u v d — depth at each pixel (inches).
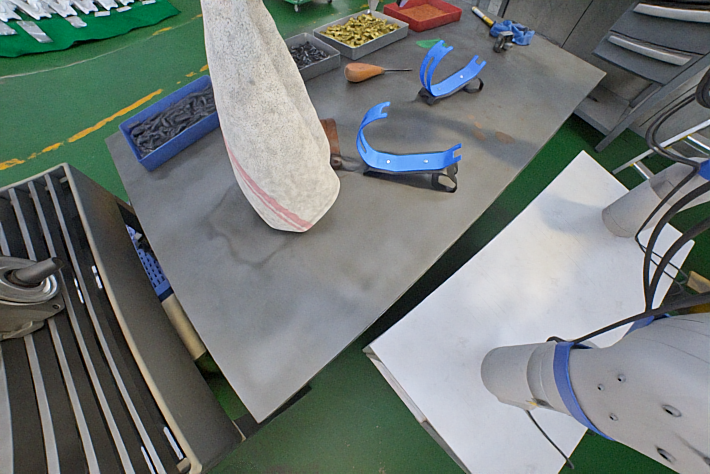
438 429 15.12
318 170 12.08
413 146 18.81
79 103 71.50
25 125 66.25
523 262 20.24
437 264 50.01
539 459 14.11
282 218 13.90
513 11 77.01
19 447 10.42
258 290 14.01
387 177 17.49
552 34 73.12
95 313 12.99
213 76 8.04
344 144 18.71
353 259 14.94
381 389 40.46
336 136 18.52
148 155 16.47
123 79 77.32
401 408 39.21
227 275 14.31
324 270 14.62
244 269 14.50
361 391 40.26
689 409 5.23
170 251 14.82
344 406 39.20
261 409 11.47
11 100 70.97
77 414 10.77
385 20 26.26
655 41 44.86
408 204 16.61
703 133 62.03
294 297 13.92
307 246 15.21
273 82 8.35
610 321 18.09
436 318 18.26
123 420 11.13
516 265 20.12
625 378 6.35
